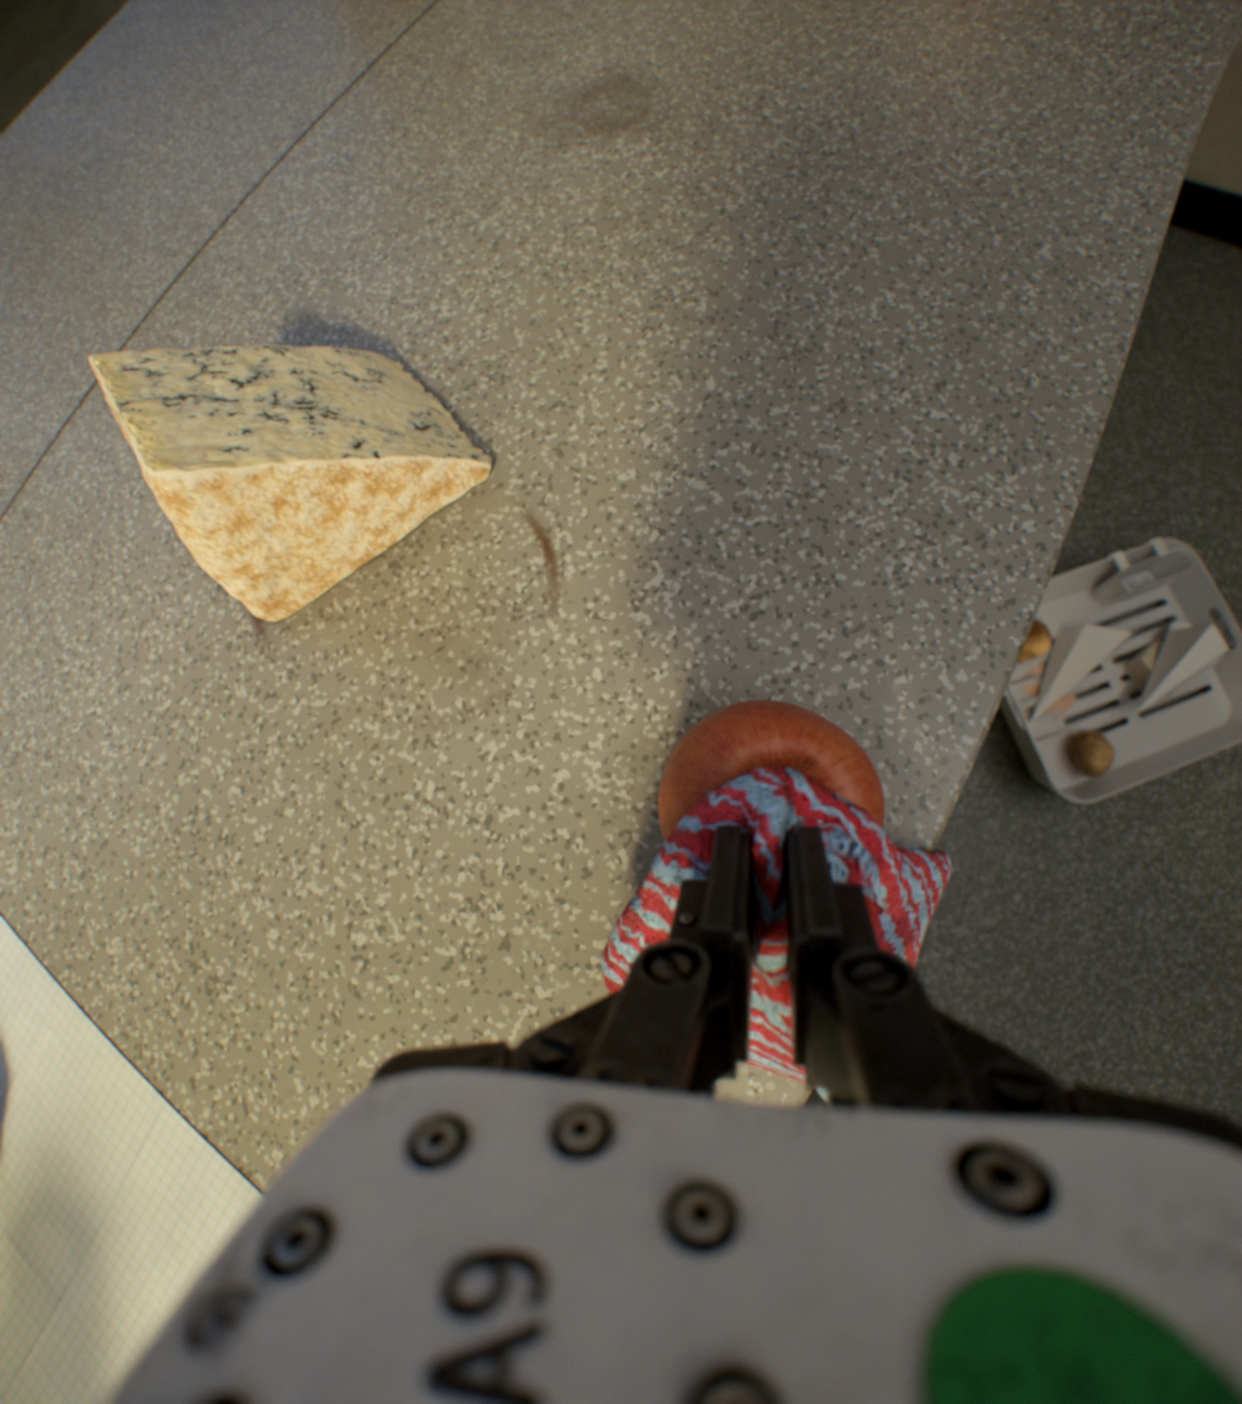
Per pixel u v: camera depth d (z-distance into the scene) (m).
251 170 0.337
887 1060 0.066
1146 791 0.959
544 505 0.238
